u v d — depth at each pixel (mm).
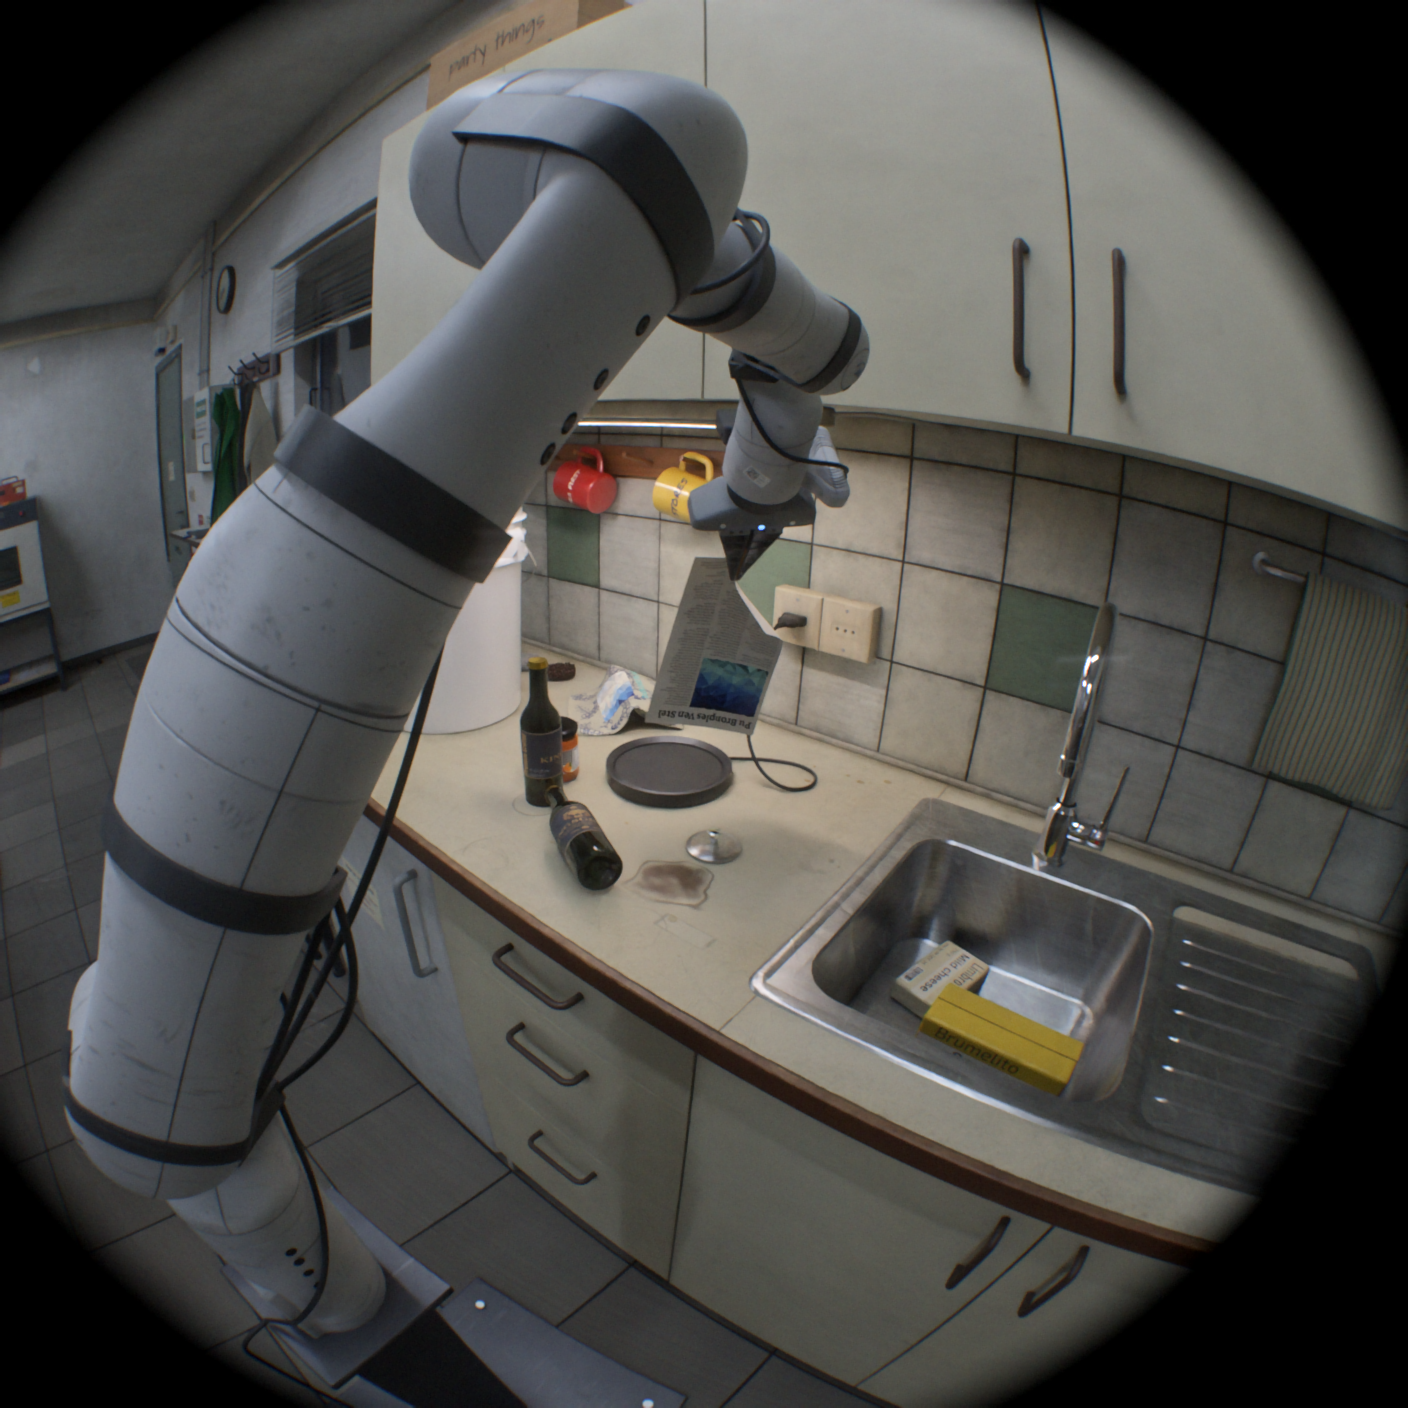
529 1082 932
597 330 190
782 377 462
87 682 3729
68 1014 1351
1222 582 652
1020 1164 410
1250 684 653
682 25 559
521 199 176
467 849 840
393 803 277
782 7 480
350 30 1154
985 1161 420
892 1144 464
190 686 169
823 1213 583
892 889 817
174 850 173
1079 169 391
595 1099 810
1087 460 737
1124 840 820
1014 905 806
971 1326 480
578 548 1393
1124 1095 446
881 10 420
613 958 673
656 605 1299
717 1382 767
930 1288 508
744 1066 555
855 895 760
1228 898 675
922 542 933
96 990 175
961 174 465
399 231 1012
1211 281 355
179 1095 188
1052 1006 754
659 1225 837
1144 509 703
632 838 875
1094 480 739
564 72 164
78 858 2030
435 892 918
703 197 186
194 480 3374
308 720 180
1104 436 476
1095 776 840
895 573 975
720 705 883
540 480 1410
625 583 1335
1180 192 337
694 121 164
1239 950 587
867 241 554
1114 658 785
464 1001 985
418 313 1032
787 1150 589
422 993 1129
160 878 170
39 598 3267
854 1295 594
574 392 201
